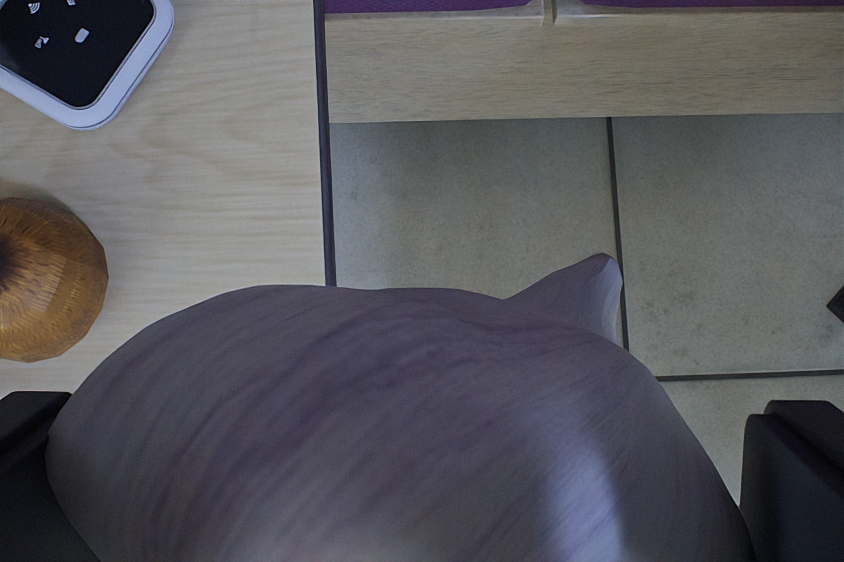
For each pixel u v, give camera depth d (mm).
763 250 1159
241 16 406
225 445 80
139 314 383
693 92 1028
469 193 1163
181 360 88
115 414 88
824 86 1022
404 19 795
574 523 87
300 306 91
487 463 81
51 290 355
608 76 983
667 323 1140
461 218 1157
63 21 390
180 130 397
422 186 1163
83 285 364
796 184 1175
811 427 94
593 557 88
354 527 77
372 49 907
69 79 386
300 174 394
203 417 82
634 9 800
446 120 1179
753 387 1128
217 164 394
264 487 77
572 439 90
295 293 94
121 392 89
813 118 1191
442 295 104
